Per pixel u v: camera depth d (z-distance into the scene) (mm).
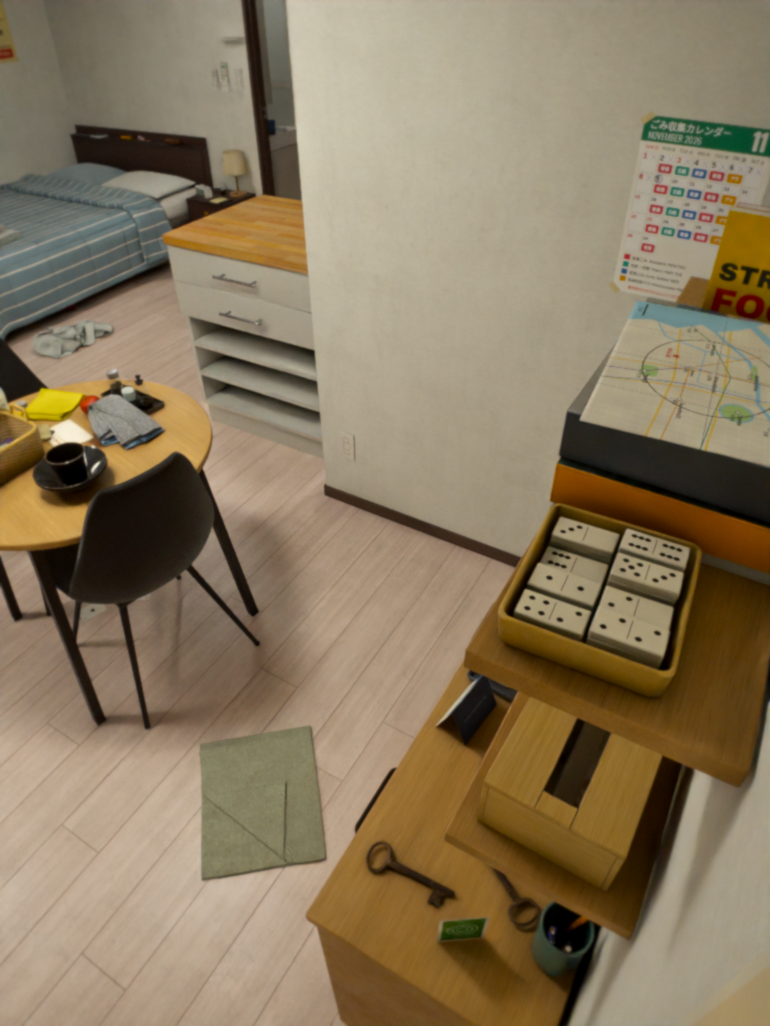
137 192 4708
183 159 4878
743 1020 249
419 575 2494
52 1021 1425
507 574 2495
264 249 2520
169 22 4374
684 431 492
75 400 2071
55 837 1748
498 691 1155
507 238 1822
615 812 582
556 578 477
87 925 1583
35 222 4312
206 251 2606
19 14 4670
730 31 1317
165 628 2305
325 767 1910
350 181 1963
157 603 2393
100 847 1730
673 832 613
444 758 1074
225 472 2986
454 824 656
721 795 466
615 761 620
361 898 912
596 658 427
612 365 570
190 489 1720
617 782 604
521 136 1650
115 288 4640
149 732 1995
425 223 1920
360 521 2728
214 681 2137
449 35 1596
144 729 2003
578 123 1567
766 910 279
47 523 1640
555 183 1674
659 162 1526
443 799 1021
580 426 517
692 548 499
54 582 1796
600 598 492
